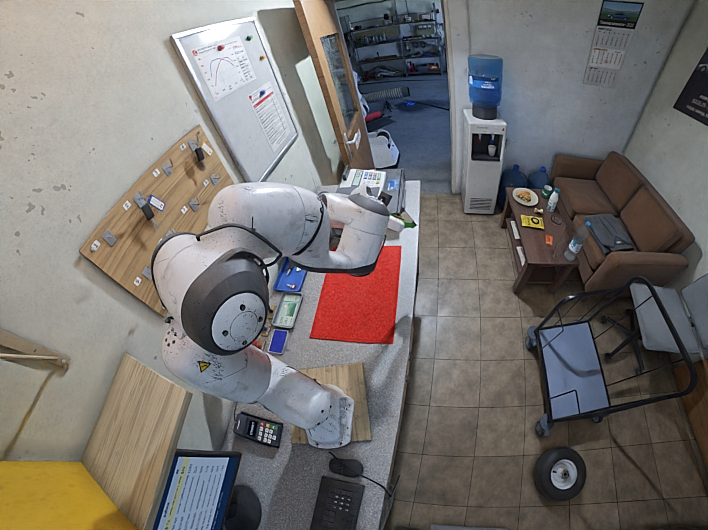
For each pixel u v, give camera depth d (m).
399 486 1.131
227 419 0.762
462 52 1.404
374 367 0.810
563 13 0.920
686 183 0.893
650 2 0.647
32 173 0.234
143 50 0.385
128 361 0.411
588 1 0.800
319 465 0.629
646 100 1.083
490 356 1.514
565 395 1.038
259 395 0.366
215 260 0.233
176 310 0.217
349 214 0.549
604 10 0.796
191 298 0.205
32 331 0.239
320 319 0.965
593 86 1.213
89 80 0.292
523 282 1.605
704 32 0.548
